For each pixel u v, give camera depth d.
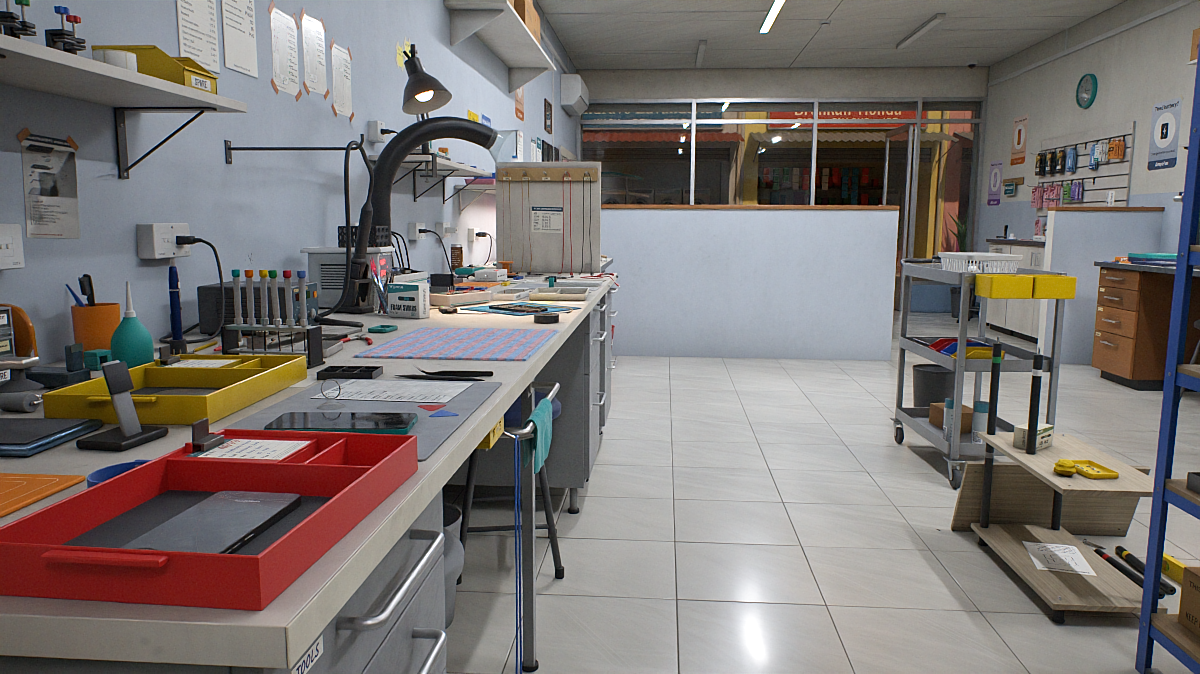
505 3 3.718
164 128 1.675
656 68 9.142
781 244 5.980
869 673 1.844
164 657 0.495
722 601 2.193
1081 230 5.811
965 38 7.572
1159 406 4.569
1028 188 7.896
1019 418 4.267
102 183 1.493
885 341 6.021
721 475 3.279
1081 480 2.085
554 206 3.796
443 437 0.900
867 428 4.042
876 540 2.617
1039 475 2.143
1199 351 4.497
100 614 0.499
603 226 6.057
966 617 2.109
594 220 3.792
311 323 1.786
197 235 1.799
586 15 6.804
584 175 3.723
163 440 0.892
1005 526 2.583
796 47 8.004
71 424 0.906
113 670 0.510
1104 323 5.274
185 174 1.751
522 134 5.768
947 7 6.488
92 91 1.330
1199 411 4.453
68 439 0.882
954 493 3.076
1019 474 2.573
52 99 1.368
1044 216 7.554
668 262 6.059
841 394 4.840
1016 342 7.002
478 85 4.456
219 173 1.884
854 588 2.273
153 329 1.649
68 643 0.498
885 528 2.720
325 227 2.477
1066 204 7.105
